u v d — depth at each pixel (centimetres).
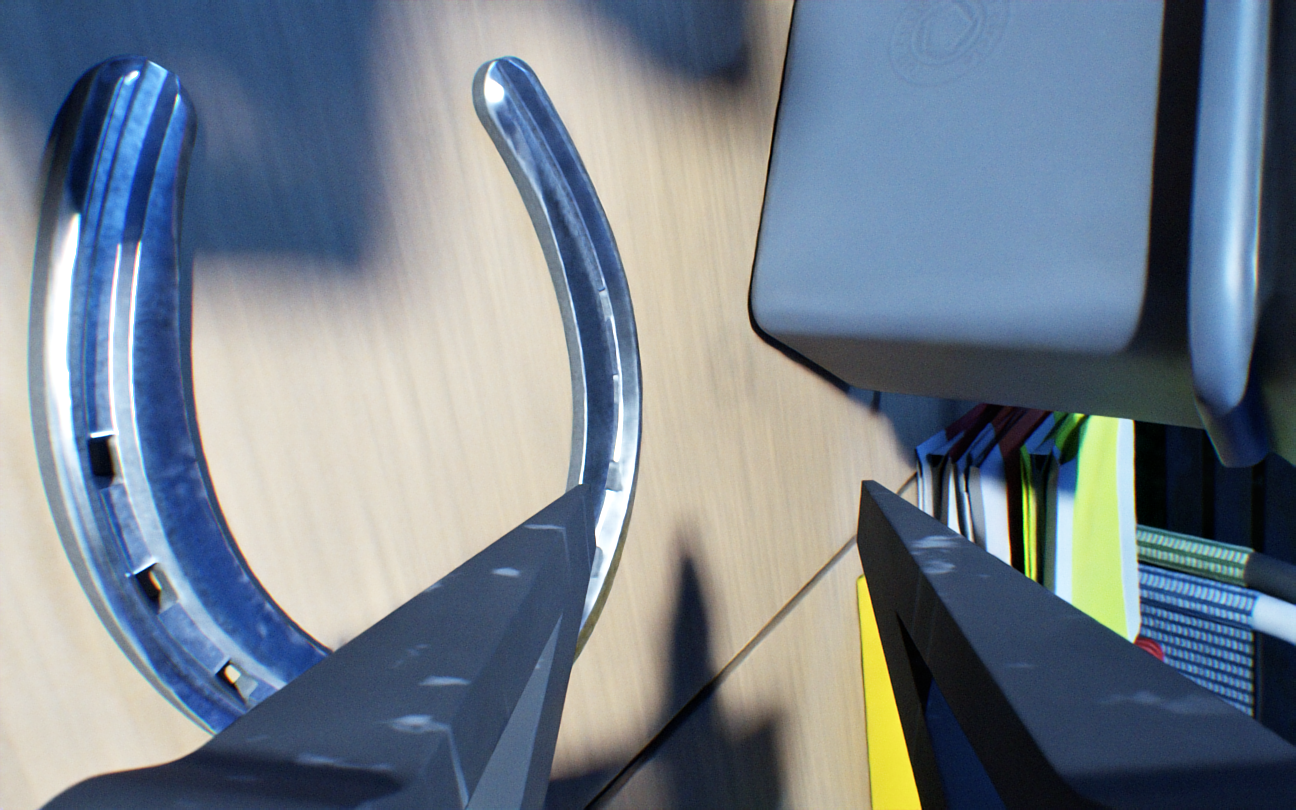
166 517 13.4
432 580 18.2
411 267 17.6
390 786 6.4
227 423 14.7
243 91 14.8
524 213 19.9
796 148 27.1
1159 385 22.8
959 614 8.5
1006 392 27.8
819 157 26.5
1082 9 22.4
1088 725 6.9
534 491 20.5
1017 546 40.7
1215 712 7.0
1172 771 6.4
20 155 12.3
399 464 17.5
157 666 13.3
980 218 22.8
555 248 20.1
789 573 30.3
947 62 24.5
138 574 13.7
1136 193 20.4
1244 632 55.0
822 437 32.0
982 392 28.6
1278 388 18.7
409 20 17.3
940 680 8.9
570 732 21.7
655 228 23.8
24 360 12.4
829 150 26.3
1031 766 6.9
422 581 18.0
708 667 26.5
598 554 21.5
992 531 37.3
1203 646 57.4
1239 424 21.0
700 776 26.3
